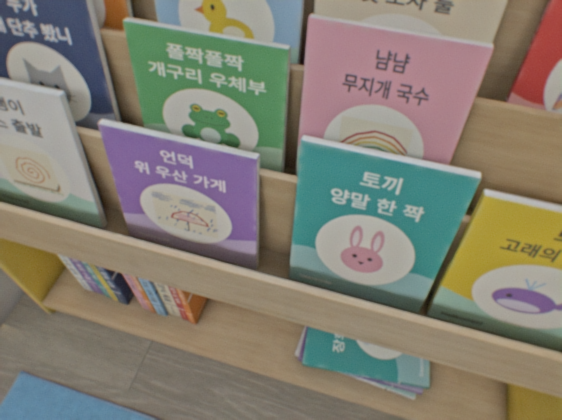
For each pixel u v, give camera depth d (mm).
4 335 999
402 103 516
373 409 907
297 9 550
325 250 600
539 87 528
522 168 554
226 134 621
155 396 923
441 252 542
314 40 496
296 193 546
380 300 638
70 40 590
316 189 532
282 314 631
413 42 467
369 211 532
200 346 918
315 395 924
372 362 866
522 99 543
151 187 616
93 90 637
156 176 598
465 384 873
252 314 959
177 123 633
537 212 466
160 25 543
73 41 590
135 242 599
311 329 905
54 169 652
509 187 585
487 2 490
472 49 454
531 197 587
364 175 498
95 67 608
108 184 685
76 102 662
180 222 650
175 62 567
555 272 512
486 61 458
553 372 531
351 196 524
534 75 521
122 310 964
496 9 492
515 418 800
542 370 535
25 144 633
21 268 890
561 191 564
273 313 638
